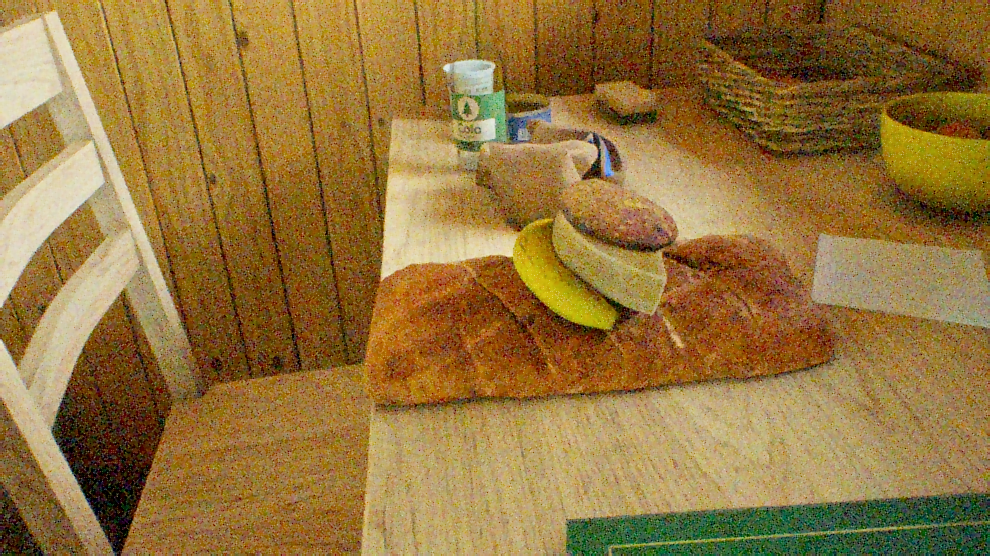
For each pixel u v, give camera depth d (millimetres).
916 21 1010
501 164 766
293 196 1310
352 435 994
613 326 517
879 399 515
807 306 547
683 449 482
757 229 744
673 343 532
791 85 857
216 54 1197
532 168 748
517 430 506
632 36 1239
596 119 1062
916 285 636
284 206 1316
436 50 1222
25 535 1274
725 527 395
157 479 941
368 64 1223
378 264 1379
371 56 1218
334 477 929
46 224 801
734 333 534
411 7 1191
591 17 1220
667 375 531
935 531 386
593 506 445
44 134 1229
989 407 502
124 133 1239
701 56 1084
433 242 755
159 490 925
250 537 853
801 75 1136
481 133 884
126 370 1432
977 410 500
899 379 532
